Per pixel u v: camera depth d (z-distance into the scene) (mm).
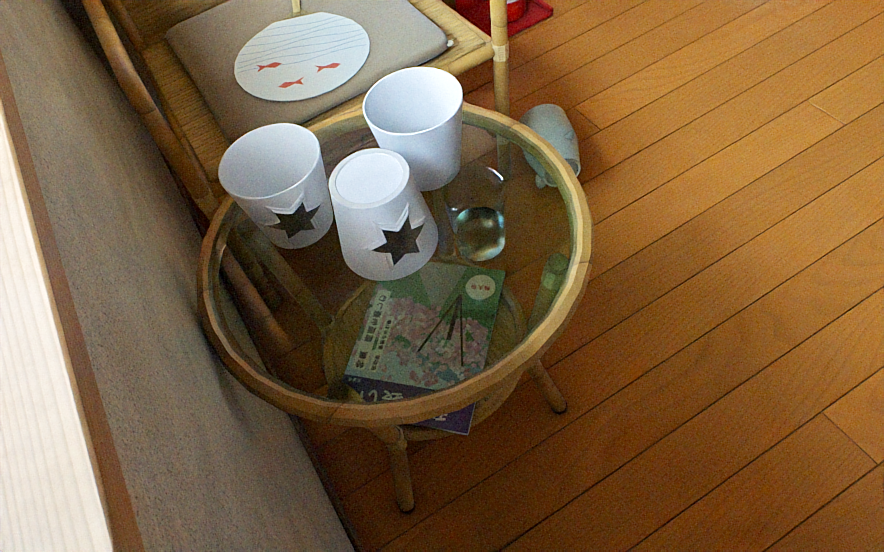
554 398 1054
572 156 1282
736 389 1076
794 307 1145
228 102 1075
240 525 468
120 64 881
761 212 1271
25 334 293
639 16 1677
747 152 1364
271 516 575
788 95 1440
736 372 1092
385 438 869
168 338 576
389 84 793
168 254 830
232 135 1030
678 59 1561
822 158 1326
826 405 1039
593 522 989
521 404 1115
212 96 1093
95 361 373
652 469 1021
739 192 1307
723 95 1470
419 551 1002
